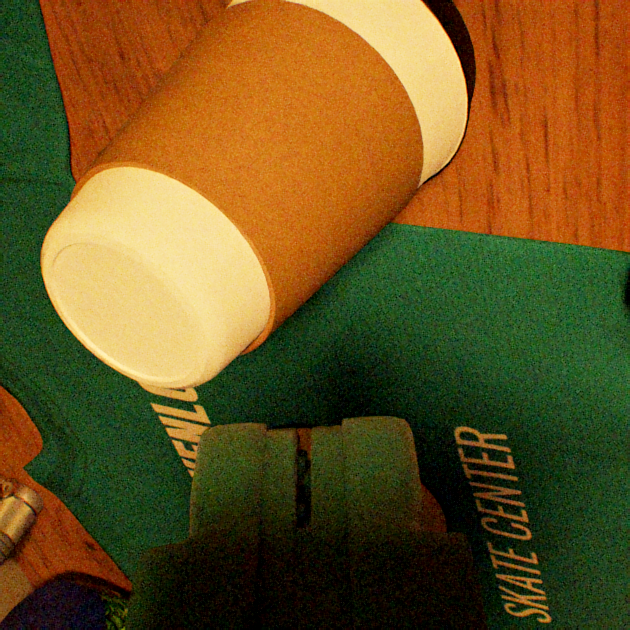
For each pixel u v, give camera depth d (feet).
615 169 1.006
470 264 1.154
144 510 1.900
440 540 0.356
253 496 0.384
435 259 1.173
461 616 0.325
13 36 1.207
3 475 2.068
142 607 0.336
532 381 1.239
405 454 0.405
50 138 1.305
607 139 0.987
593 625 1.553
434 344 1.271
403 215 1.159
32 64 1.227
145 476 1.808
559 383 1.218
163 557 0.355
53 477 1.923
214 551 0.355
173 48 1.130
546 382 1.228
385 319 1.277
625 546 1.388
